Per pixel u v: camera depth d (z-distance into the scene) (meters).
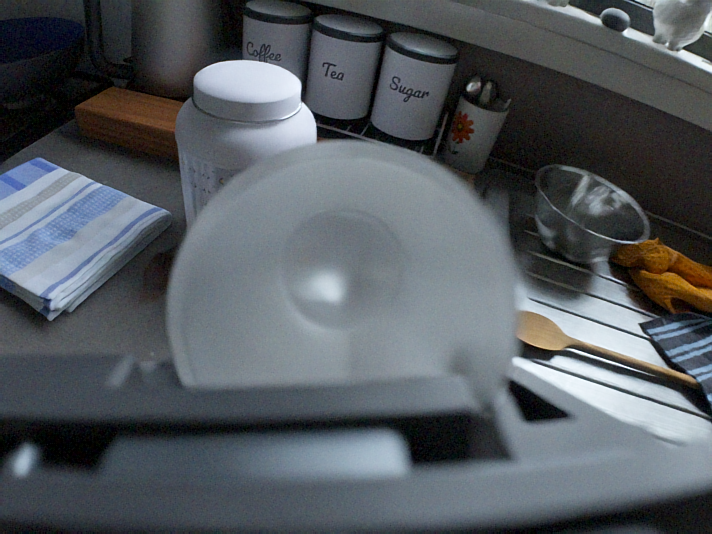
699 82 0.494
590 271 0.532
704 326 0.490
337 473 0.050
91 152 0.534
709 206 0.632
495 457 0.088
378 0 0.568
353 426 0.057
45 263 0.372
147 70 0.586
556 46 0.539
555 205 0.595
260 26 0.557
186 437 0.056
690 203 0.641
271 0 0.607
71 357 0.070
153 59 0.574
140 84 0.607
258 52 0.583
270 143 0.341
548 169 0.560
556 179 0.576
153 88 0.602
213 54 0.610
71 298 0.349
